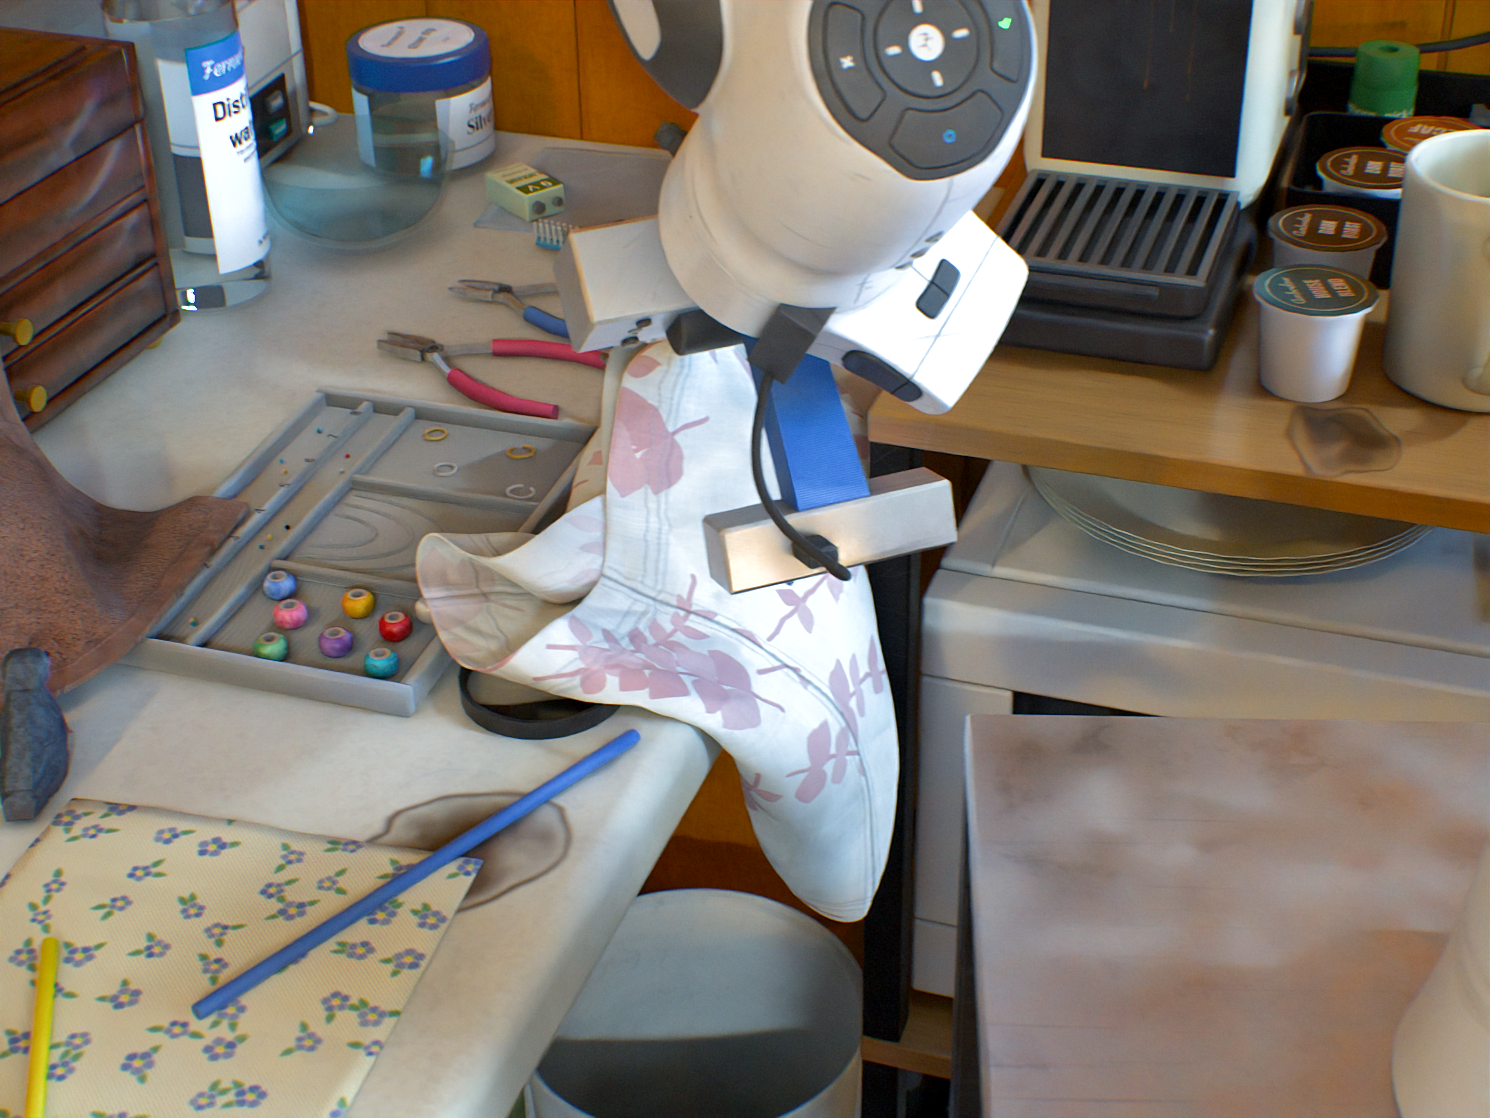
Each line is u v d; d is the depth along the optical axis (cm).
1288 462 89.6
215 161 112.7
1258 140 101.0
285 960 73.9
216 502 97.2
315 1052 70.8
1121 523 102.4
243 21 127.4
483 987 73.3
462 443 103.5
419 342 112.0
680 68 69.3
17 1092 69.6
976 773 78.7
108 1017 72.3
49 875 78.3
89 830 80.4
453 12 137.4
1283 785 77.7
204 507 96.8
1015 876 73.9
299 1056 70.7
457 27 132.0
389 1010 72.3
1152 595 100.9
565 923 76.4
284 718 86.3
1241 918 71.9
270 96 131.2
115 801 82.1
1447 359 91.6
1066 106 102.4
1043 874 74.0
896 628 99.6
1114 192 103.4
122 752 84.6
